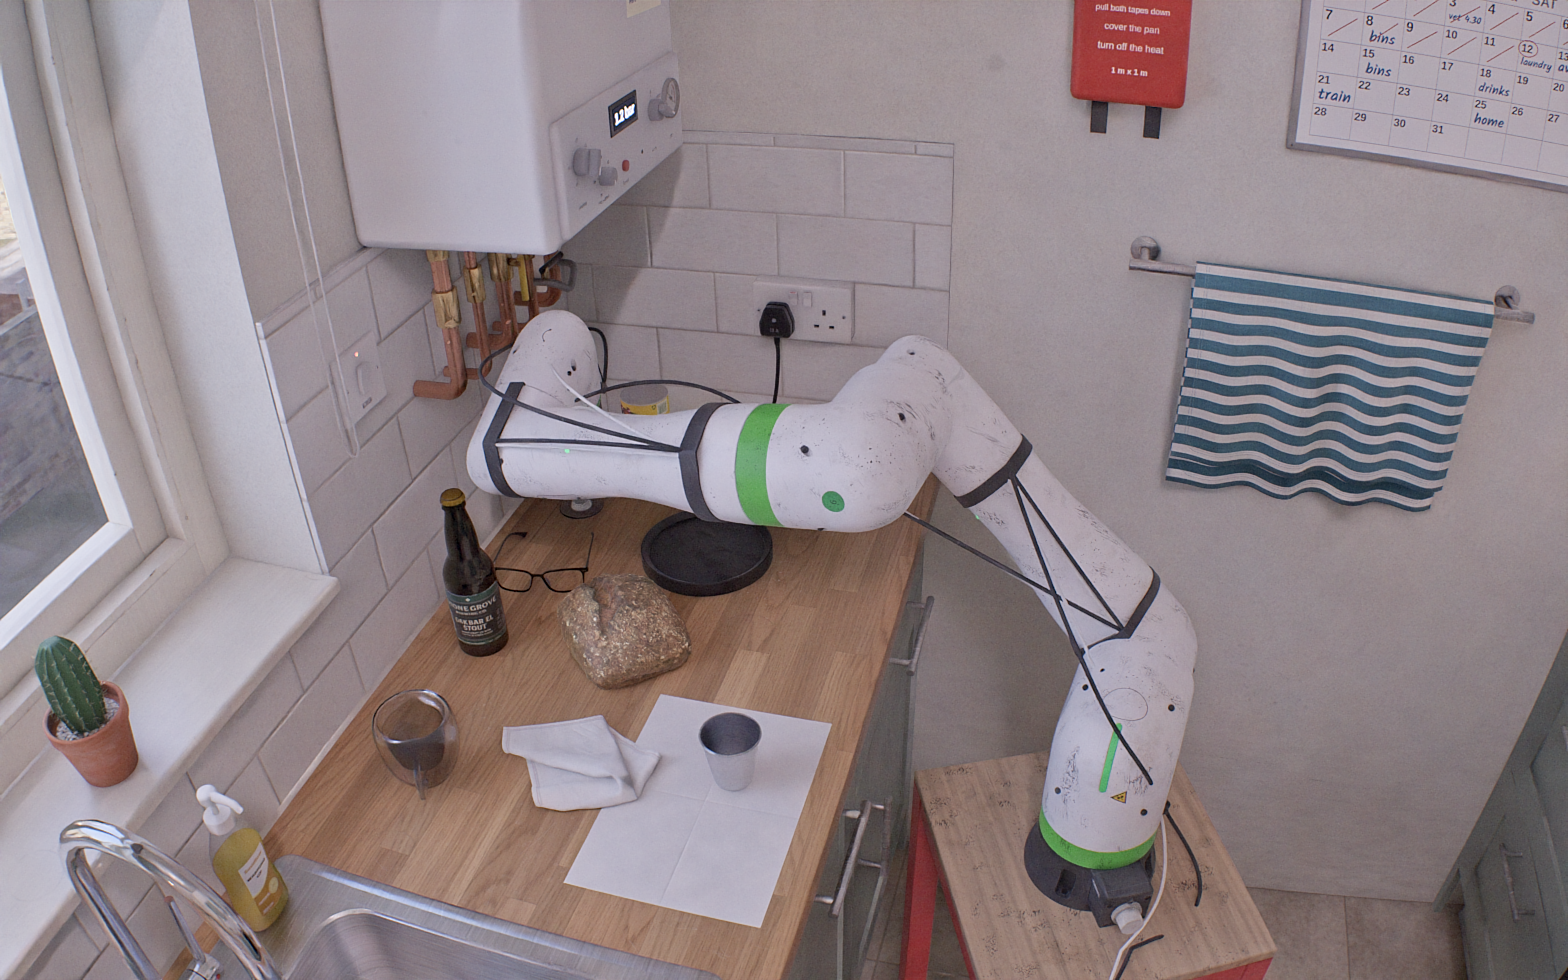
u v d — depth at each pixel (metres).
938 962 2.023
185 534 1.224
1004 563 1.861
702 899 1.110
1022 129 1.487
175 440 1.192
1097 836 1.155
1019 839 1.305
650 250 1.729
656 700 1.363
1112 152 1.468
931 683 2.039
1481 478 1.539
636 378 1.858
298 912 1.084
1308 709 1.845
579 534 1.660
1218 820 2.033
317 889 1.112
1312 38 1.299
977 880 1.258
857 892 1.634
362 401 1.290
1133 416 1.662
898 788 2.047
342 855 1.156
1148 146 1.449
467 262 1.374
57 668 0.910
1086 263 1.561
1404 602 1.686
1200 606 1.800
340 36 1.119
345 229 1.241
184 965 1.018
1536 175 1.286
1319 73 1.320
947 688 2.035
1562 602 1.596
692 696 1.368
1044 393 1.684
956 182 1.553
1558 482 1.500
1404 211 1.383
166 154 1.026
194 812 1.063
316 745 1.276
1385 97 1.307
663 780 1.252
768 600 1.519
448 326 1.338
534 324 1.356
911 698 1.975
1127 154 1.463
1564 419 1.449
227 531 1.291
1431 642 1.708
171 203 1.057
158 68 0.976
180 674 1.122
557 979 1.048
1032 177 1.519
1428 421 1.440
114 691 0.996
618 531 1.664
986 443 1.233
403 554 1.434
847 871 1.217
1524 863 1.603
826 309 1.663
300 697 1.239
